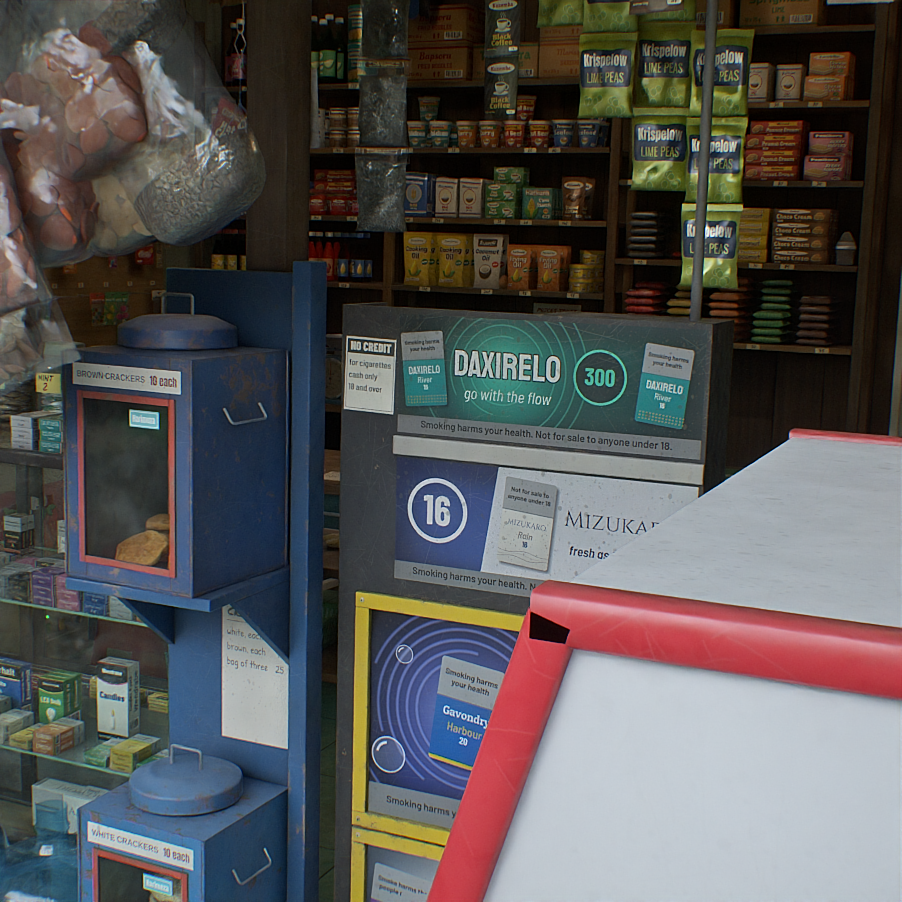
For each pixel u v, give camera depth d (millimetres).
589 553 2118
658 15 2224
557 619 488
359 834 2353
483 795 510
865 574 545
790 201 5226
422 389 2202
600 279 5468
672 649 471
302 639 2280
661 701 483
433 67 5497
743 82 2143
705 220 2024
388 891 2357
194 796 2212
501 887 520
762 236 5060
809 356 5273
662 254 5331
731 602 497
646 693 485
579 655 494
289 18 2222
